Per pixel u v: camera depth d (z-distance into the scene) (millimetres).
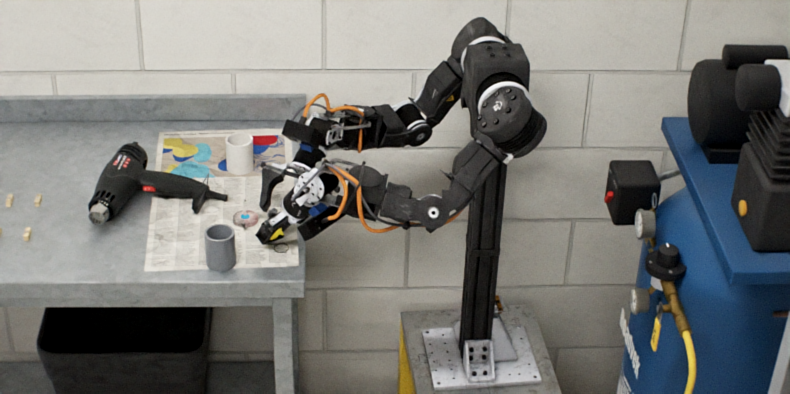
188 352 2663
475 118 2424
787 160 2104
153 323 2913
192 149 2742
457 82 2589
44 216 2510
